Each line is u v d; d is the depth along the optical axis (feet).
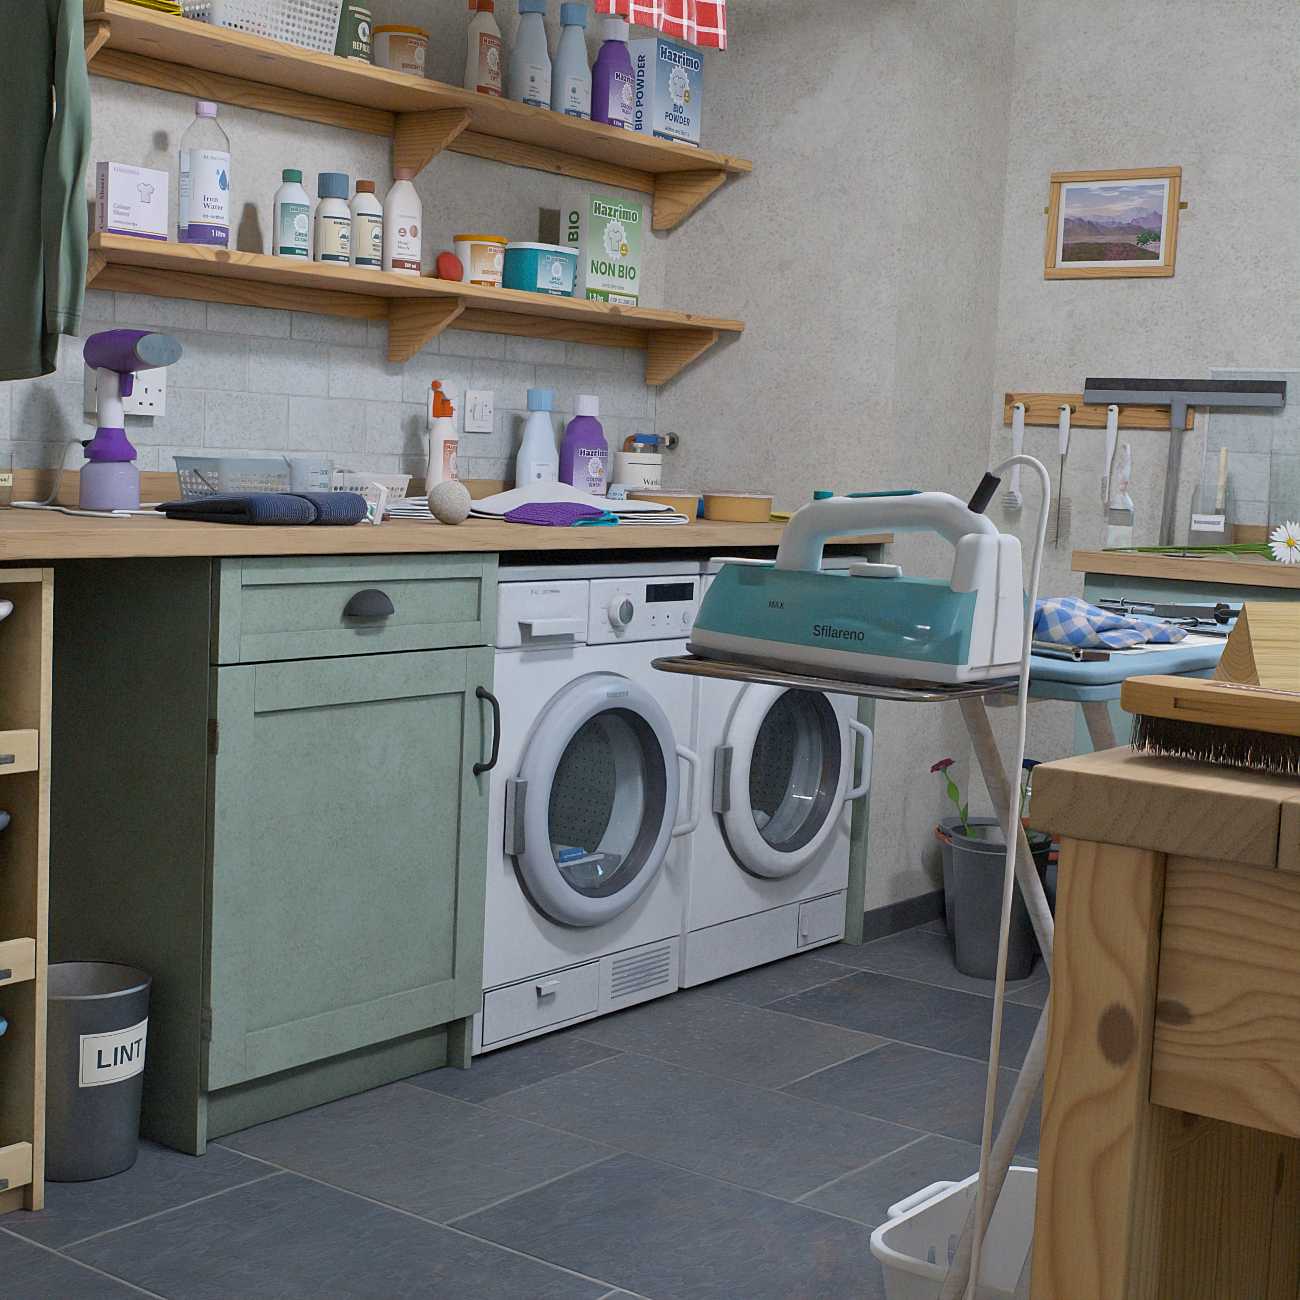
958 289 14.774
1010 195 15.186
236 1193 9.252
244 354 12.062
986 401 15.288
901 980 13.589
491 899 11.310
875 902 14.669
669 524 12.360
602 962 12.209
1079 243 14.850
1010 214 15.194
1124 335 14.703
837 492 14.478
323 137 12.394
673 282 15.244
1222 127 14.185
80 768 10.064
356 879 10.326
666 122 14.238
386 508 11.561
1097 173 14.699
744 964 13.479
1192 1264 4.656
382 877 10.479
